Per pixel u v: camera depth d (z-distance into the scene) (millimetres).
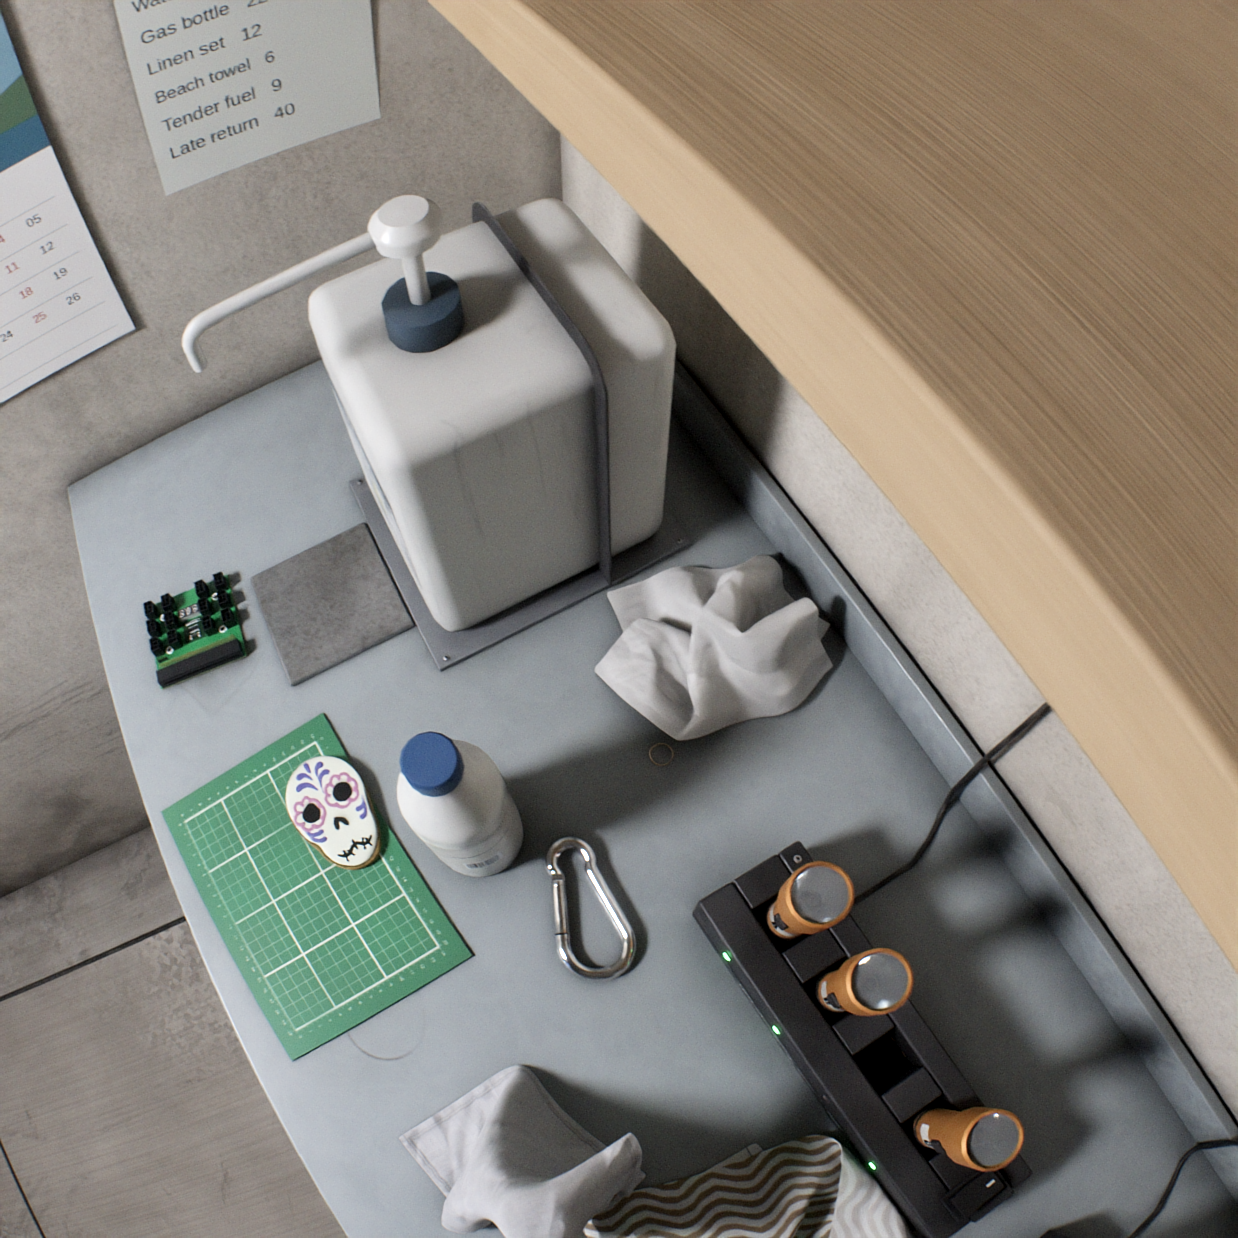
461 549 654
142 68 561
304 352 912
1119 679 102
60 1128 1125
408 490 570
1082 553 103
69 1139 1117
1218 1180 516
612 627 782
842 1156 538
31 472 786
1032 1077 585
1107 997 604
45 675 1018
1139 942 567
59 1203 1034
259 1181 1152
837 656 777
